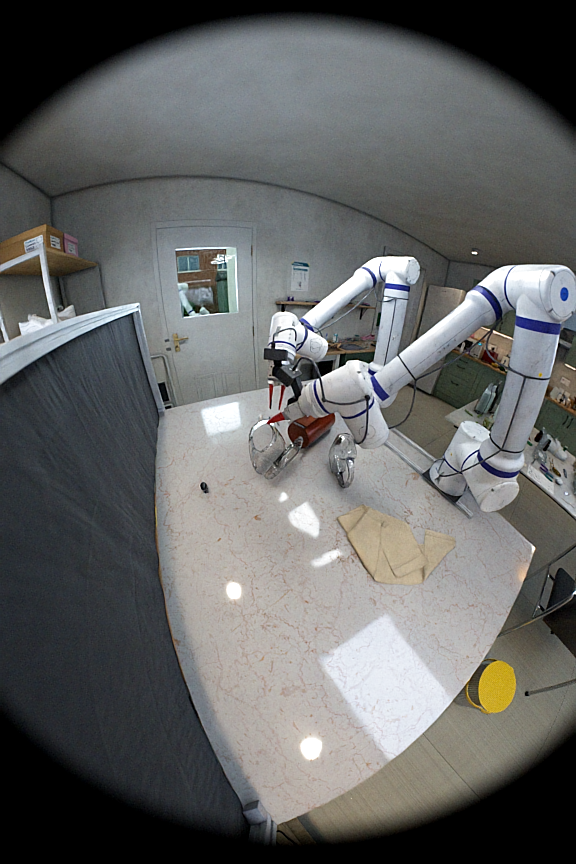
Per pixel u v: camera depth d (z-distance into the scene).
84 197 0.637
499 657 0.542
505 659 0.516
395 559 0.583
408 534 0.653
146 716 0.123
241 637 0.399
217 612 0.445
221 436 1.070
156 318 1.507
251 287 1.762
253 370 2.259
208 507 0.723
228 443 1.028
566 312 0.204
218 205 1.203
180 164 0.765
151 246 1.163
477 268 2.318
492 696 0.304
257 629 0.421
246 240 1.488
